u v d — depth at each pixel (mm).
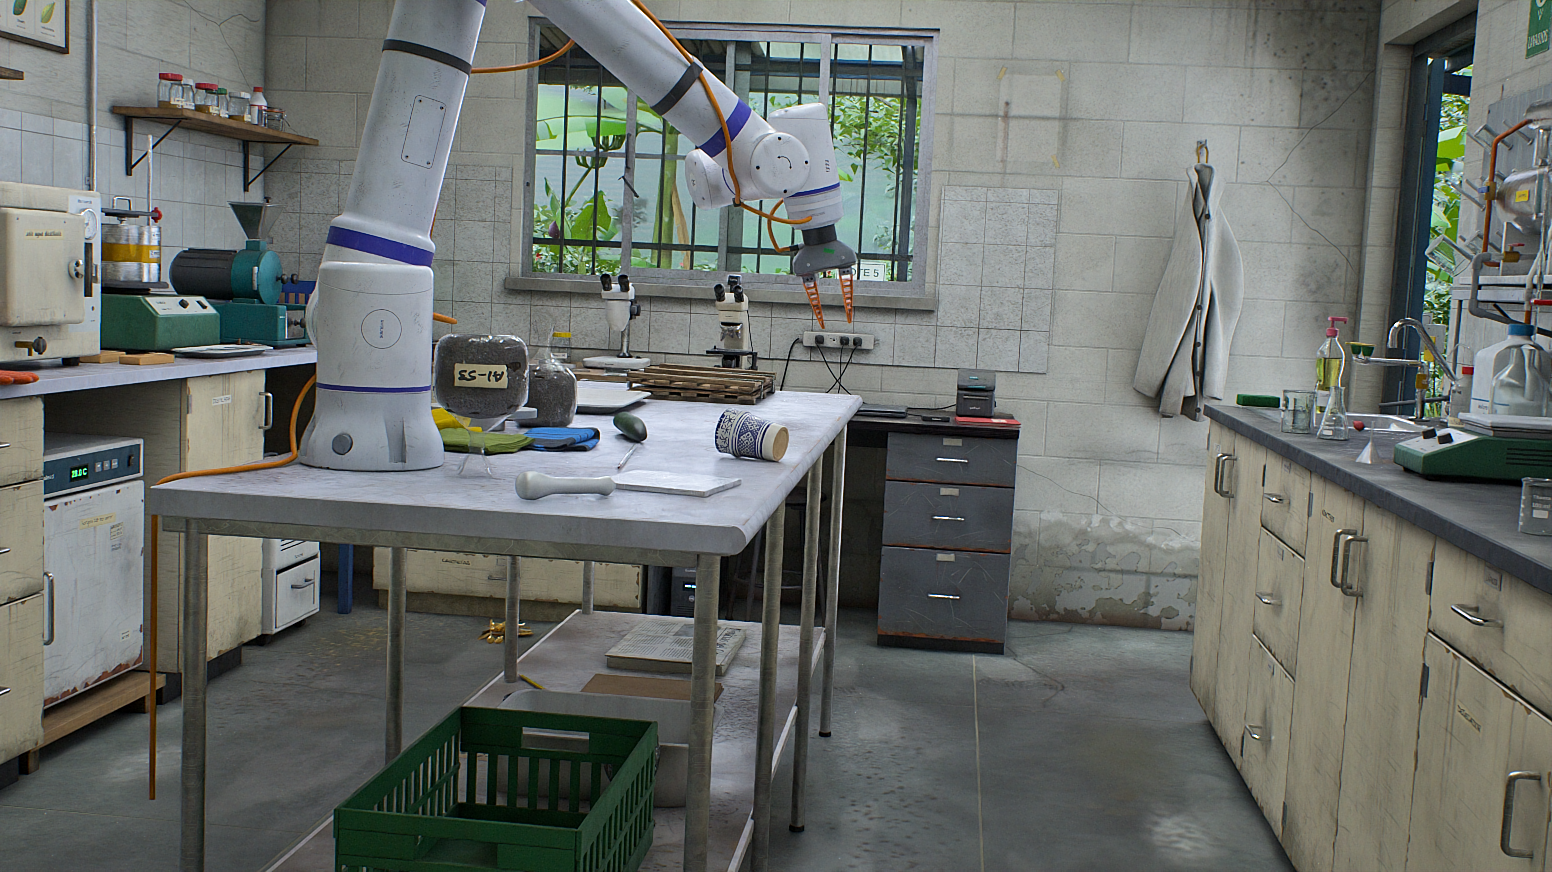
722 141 2324
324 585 5584
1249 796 3710
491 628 4910
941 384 5541
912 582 4983
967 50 5422
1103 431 5490
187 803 1939
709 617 1841
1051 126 5413
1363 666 2602
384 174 2271
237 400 4211
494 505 1863
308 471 2079
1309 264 5355
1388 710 2444
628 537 1815
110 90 4705
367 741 3803
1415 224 5378
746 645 3813
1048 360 5489
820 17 5470
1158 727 4268
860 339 5491
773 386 3829
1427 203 5245
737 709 3243
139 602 3920
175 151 5102
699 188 2485
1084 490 5517
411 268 2126
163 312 4179
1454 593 2163
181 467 3954
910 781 3699
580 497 1963
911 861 3186
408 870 1982
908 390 5557
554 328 5680
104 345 4158
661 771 2606
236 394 4203
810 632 3280
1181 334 5250
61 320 3474
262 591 4628
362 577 5757
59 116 4449
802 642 3282
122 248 4223
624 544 1816
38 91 4342
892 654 4960
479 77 5632
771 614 2557
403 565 2630
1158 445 5472
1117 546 5522
